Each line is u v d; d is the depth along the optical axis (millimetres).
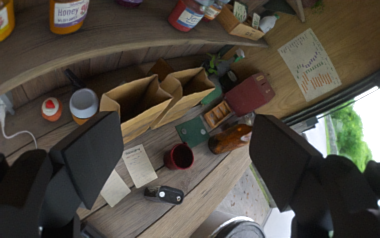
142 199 468
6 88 98
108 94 299
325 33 520
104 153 52
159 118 511
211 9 356
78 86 370
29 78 127
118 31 220
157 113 415
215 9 356
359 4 260
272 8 597
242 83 789
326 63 593
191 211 547
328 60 577
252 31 529
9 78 96
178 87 419
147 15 275
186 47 745
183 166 559
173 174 563
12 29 90
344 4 339
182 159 593
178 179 567
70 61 170
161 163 551
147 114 357
